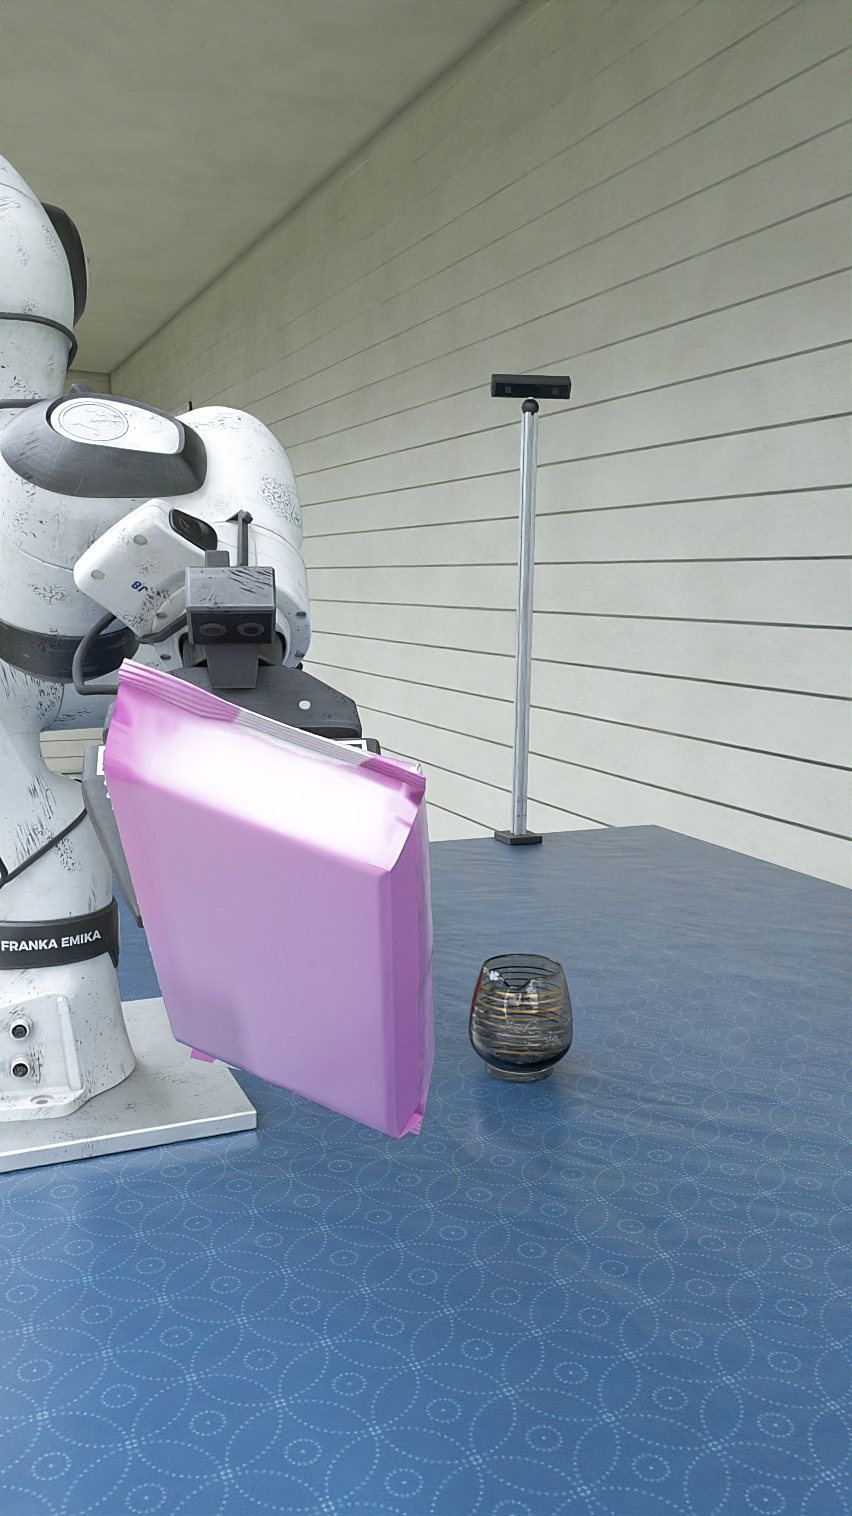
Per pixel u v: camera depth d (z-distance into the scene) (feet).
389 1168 2.773
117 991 3.168
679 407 7.545
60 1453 1.849
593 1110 3.102
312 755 1.436
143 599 2.062
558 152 8.744
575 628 8.789
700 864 5.926
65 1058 2.961
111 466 2.107
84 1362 2.065
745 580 7.031
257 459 2.309
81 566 2.021
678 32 7.405
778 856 6.863
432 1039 1.839
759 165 6.780
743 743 7.106
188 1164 2.775
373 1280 2.325
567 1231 2.515
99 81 10.724
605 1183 2.722
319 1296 2.269
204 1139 2.901
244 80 10.646
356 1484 1.796
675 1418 1.953
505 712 9.841
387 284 11.743
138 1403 1.965
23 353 2.586
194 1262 2.375
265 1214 2.561
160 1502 1.754
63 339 2.650
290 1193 2.651
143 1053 3.297
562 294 8.771
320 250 13.455
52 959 2.953
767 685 6.891
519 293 9.354
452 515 10.610
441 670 10.949
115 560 1.992
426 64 10.251
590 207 8.385
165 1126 2.862
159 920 1.679
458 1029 3.653
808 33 6.389
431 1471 1.826
